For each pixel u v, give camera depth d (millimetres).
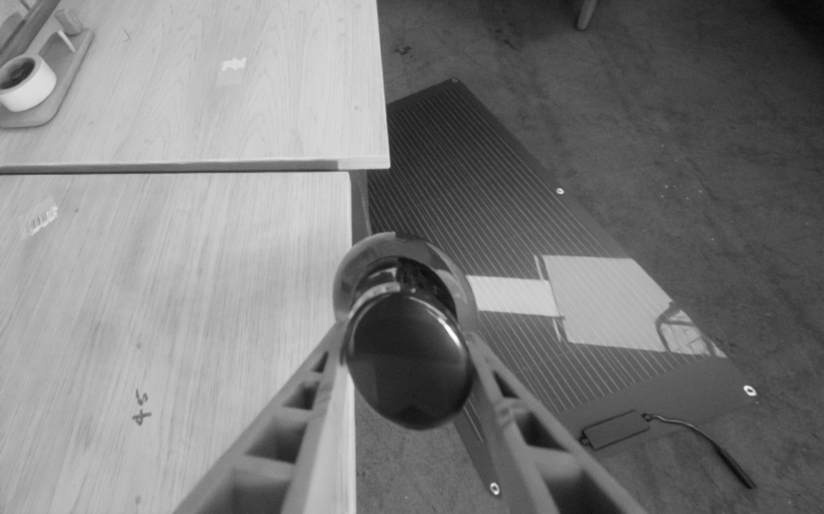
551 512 57
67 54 869
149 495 384
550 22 1725
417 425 92
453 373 93
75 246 582
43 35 997
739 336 981
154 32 874
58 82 812
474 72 1668
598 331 1053
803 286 1006
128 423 426
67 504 396
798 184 1139
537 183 1324
